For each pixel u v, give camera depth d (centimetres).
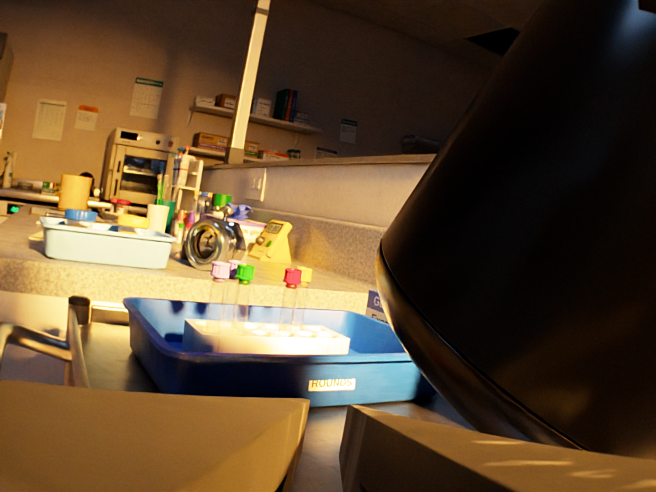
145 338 40.6
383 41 460.7
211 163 401.3
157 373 37.4
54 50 334.8
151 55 369.7
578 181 10.6
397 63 469.7
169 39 374.5
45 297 60.6
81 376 32.6
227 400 6.1
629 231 9.8
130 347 47.5
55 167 346.1
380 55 460.7
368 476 6.6
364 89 456.6
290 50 421.1
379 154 470.0
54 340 49.9
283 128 425.8
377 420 6.6
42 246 74.1
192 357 33.7
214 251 78.4
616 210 10.0
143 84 369.7
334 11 435.4
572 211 10.6
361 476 6.9
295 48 422.9
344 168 106.0
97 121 357.0
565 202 10.8
